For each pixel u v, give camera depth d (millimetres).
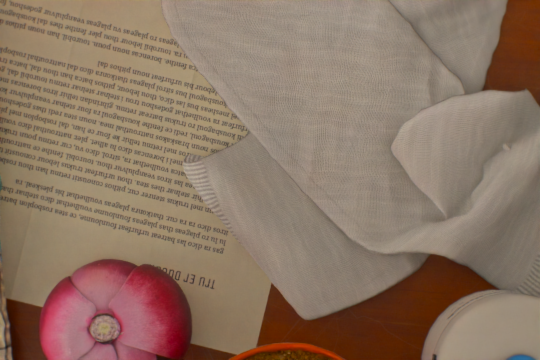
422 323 702
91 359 670
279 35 703
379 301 702
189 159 697
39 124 705
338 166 699
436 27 703
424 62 700
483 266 681
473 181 688
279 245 688
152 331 667
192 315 702
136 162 704
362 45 697
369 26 697
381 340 702
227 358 702
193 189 704
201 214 703
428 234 671
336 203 696
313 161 700
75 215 704
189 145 704
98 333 665
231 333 702
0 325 684
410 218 698
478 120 675
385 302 702
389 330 702
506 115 674
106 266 679
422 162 684
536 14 706
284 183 699
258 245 689
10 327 702
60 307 672
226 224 692
